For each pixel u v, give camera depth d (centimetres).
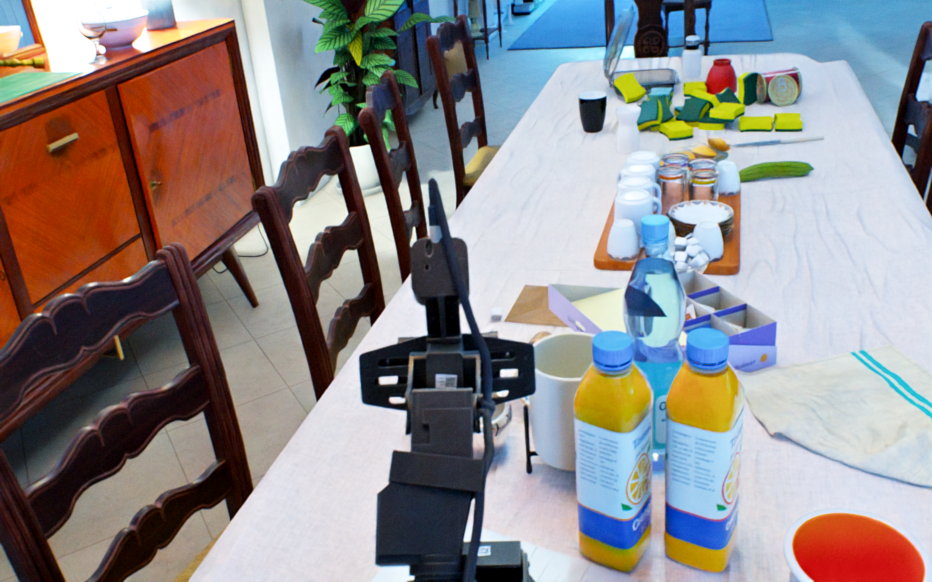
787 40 696.0
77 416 281.3
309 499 110.3
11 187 220.1
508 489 110.9
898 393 122.2
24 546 117.0
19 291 223.6
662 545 100.1
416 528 56.9
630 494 92.4
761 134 233.5
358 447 120.0
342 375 134.4
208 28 299.6
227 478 154.1
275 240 167.8
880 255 160.9
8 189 219.2
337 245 197.2
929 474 105.8
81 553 222.7
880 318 141.4
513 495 109.8
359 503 110.3
